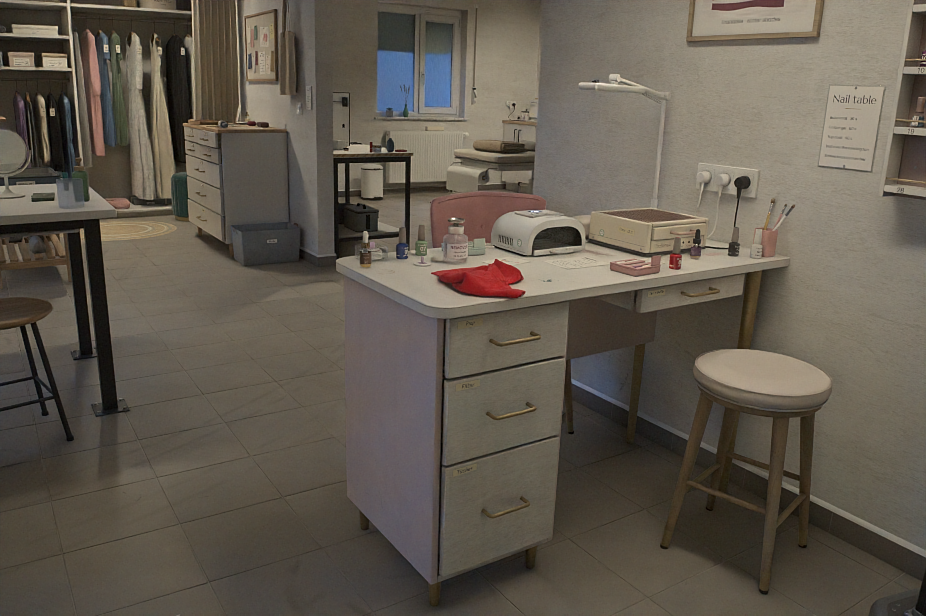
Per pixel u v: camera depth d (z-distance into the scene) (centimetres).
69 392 289.4
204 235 608.0
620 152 262.6
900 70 172.3
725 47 220.8
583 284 170.3
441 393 157.2
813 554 200.0
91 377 305.2
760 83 212.6
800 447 195.5
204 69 587.9
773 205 214.2
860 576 190.6
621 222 207.2
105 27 678.6
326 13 471.6
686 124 236.8
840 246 198.5
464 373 157.0
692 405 249.1
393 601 176.9
